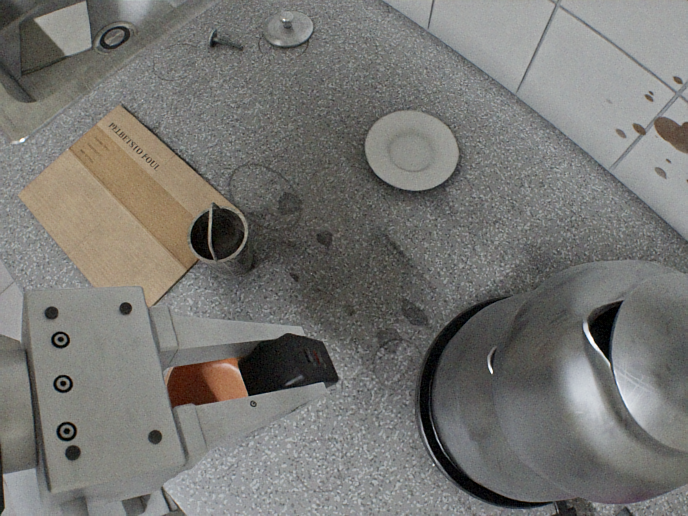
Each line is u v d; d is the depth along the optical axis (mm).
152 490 231
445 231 525
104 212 522
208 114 573
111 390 201
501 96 591
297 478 437
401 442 450
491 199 540
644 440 204
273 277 504
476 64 601
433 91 590
